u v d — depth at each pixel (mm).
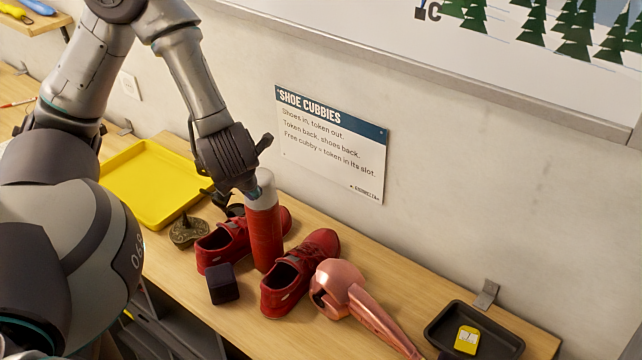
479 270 1074
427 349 999
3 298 451
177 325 1427
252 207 1018
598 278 899
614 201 804
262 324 1052
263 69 1170
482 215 989
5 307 446
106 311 552
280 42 1088
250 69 1199
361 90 1015
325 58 1030
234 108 1326
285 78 1139
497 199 946
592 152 784
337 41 957
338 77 1035
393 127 1013
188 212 1308
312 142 1189
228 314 1072
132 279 581
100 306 542
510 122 845
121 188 1380
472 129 899
